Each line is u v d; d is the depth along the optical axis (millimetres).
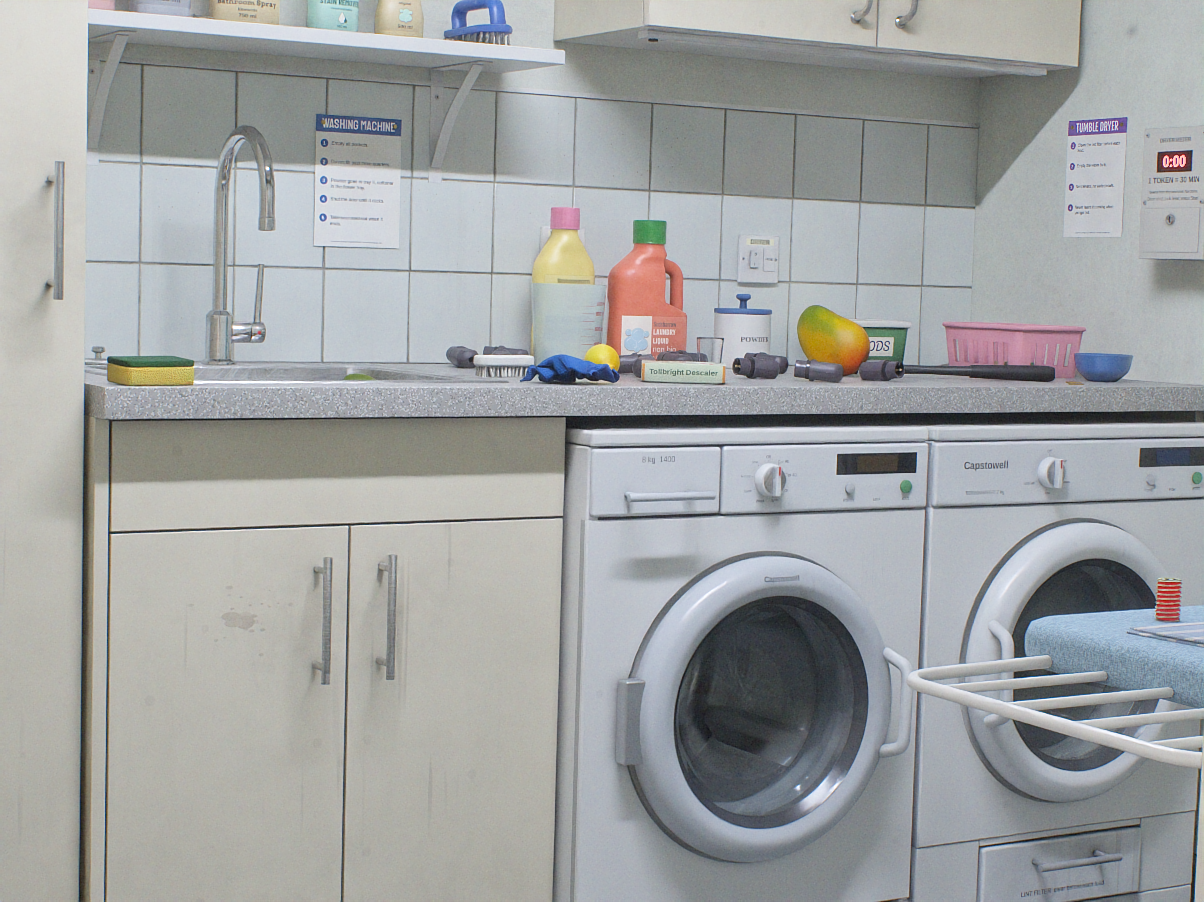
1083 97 3896
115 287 3326
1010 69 3842
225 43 3266
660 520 3061
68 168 2675
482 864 3027
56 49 2655
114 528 2721
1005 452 3364
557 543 3045
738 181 3881
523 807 3053
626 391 3034
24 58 2637
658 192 3800
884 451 3245
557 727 3086
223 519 2793
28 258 2660
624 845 3077
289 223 3460
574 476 3032
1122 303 3818
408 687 2946
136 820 2768
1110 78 3836
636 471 3029
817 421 3341
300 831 2884
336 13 3329
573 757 3046
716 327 3766
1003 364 3765
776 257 3923
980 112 4142
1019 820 3448
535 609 3036
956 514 3330
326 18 3322
